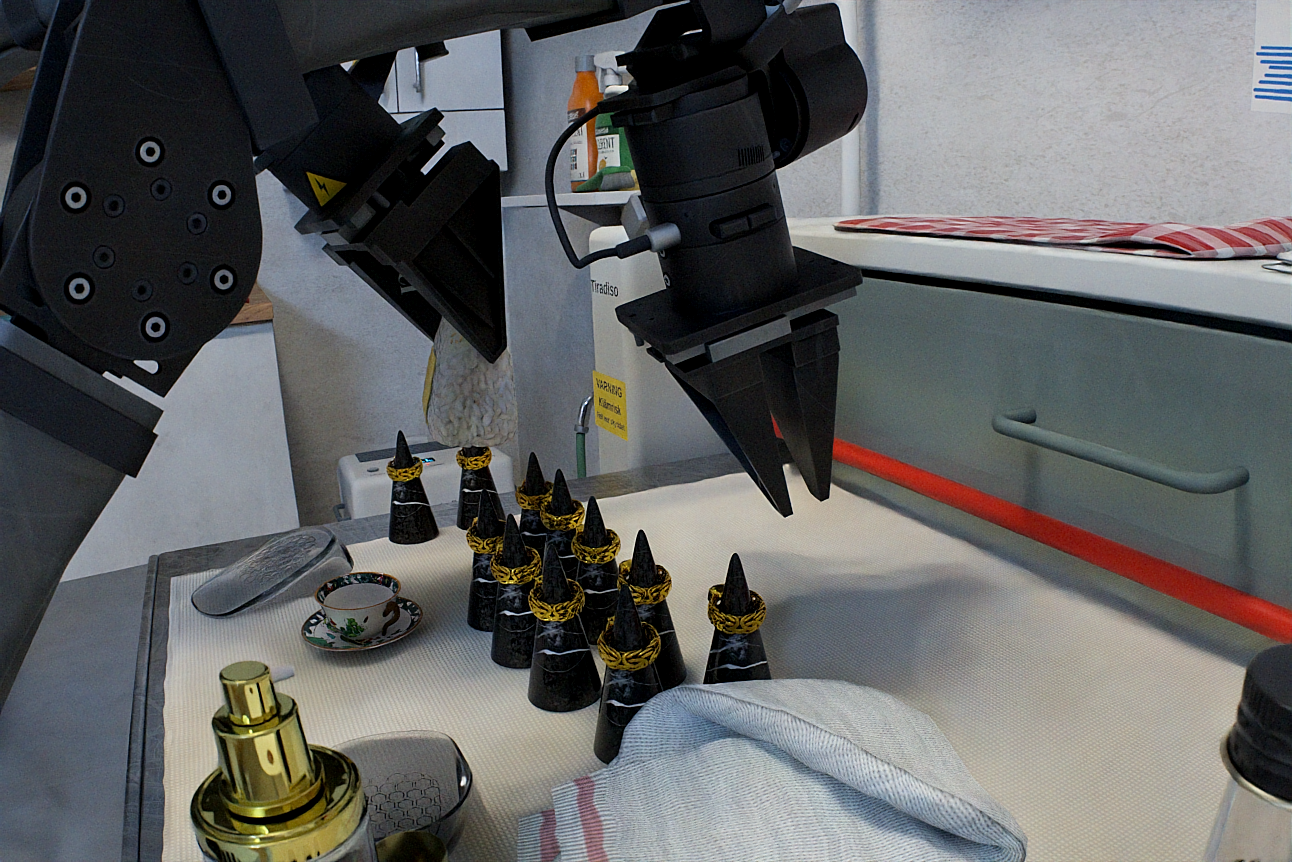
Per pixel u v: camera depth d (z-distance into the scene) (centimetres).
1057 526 50.5
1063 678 41.9
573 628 41.9
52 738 56.2
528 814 34.8
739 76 39.3
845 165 105.1
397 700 43.2
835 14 43.1
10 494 21.6
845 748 28.8
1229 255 44.8
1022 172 88.8
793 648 46.9
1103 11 75.4
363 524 68.2
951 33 93.4
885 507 66.5
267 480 179.0
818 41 42.5
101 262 21.9
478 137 209.5
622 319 45.6
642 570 42.8
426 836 27.9
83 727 57.8
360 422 240.9
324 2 25.3
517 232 235.0
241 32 22.8
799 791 29.4
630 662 36.4
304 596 55.3
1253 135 65.0
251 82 23.4
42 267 20.8
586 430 163.8
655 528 64.4
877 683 43.2
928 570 55.3
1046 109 84.2
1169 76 70.9
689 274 41.6
